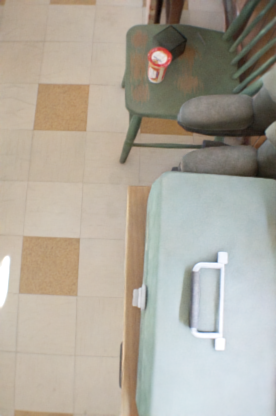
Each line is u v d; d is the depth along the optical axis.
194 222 0.600
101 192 1.651
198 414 0.534
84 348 1.503
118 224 1.623
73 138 1.702
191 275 0.572
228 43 1.334
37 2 1.868
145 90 1.275
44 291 1.548
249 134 1.009
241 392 0.543
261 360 0.555
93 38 1.826
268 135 0.814
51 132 1.705
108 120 1.728
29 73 1.770
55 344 1.502
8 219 1.610
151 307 0.595
